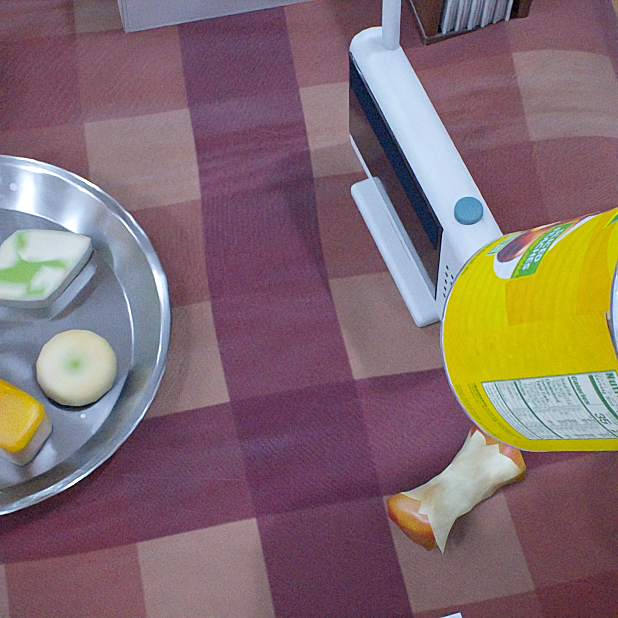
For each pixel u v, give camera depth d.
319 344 0.697
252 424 0.678
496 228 0.625
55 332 0.694
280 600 0.638
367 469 0.669
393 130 0.653
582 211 0.725
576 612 0.636
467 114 0.755
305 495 0.662
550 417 0.479
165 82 0.766
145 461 0.668
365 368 0.692
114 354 0.680
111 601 0.636
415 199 0.651
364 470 0.669
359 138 0.711
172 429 0.675
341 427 0.678
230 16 0.787
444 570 0.648
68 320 0.697
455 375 0.516
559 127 0.748
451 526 0.643
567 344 0.451
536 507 0.659
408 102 0.652
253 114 0.758
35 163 0.717
